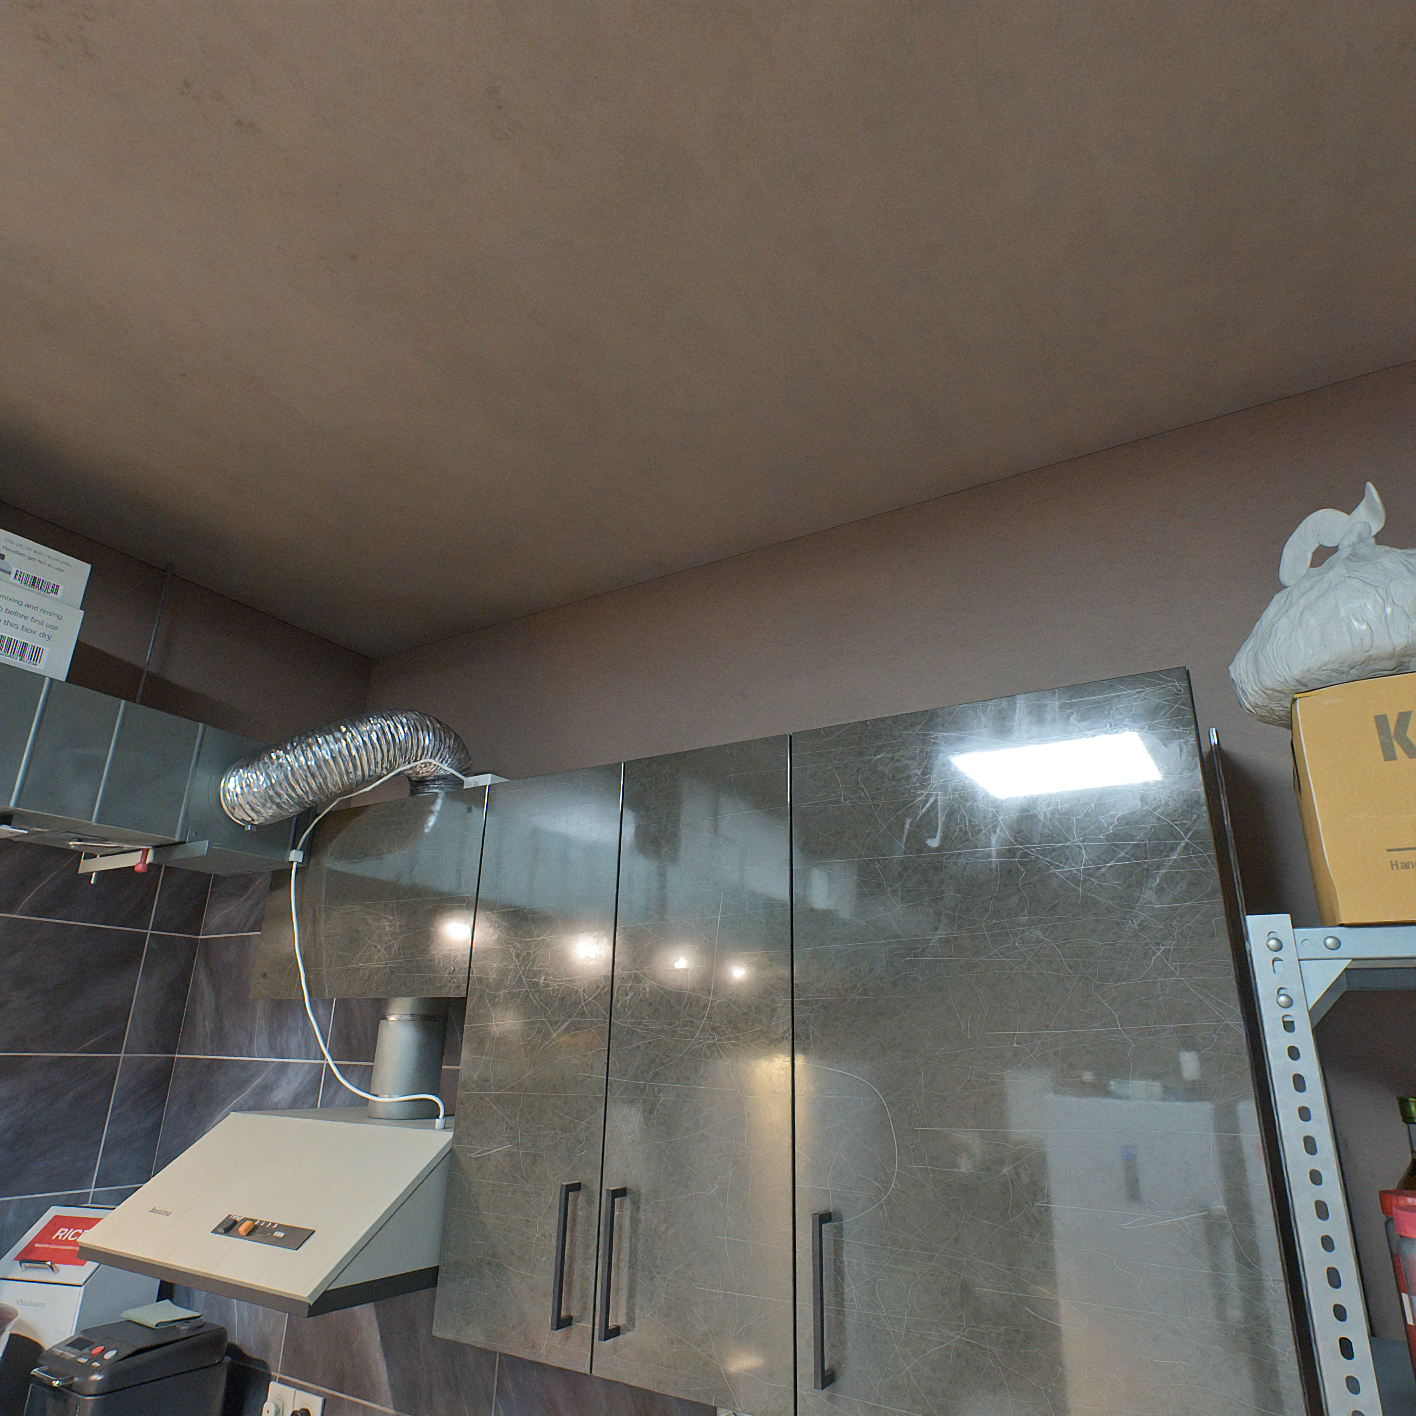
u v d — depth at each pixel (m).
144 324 1.361
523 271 1.252
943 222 1.163
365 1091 2.050
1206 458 1.491
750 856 1.325
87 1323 1.924
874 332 1.343
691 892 1.360
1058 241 1.186
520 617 2.275
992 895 1.129
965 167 1.090
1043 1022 1.057
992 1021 1.086
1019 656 1.558
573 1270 1.279
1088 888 1.074
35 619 1.528
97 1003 2.320
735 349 1.382
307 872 1.856
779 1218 1.150
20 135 1.079
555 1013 1.426
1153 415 1.501
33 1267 1.967
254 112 1.046
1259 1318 0.880
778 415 1.523
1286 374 1.405
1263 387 1.433
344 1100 2.076
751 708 1.817
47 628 1.542
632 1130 1.295
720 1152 1.216
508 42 0.966
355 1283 1.286
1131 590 1.491
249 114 1.048
